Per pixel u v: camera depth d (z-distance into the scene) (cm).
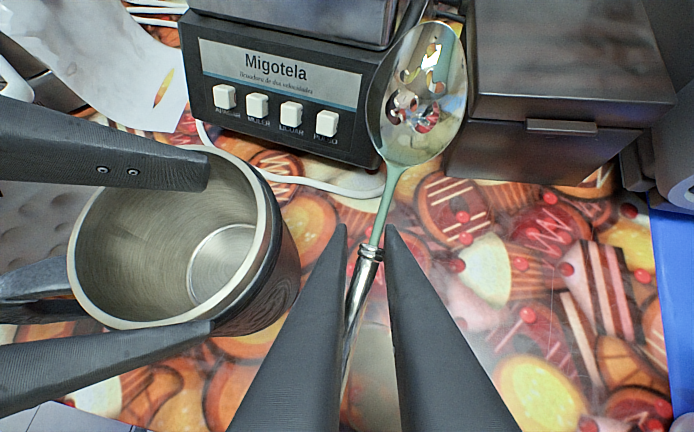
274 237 14.9
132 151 9.6
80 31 27.1
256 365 21.3
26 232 20.6
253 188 15.0
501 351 20.8
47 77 27.8
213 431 19.9
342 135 23.0
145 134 29.9
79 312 18.3
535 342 20.9
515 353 20.7
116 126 30.6
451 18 33.7
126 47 31.2
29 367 6.5
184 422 20.1
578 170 23.1
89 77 27.6
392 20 18.6
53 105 29.6
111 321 12.9
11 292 13.9
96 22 28.2
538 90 17.7
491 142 21.5
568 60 18.5
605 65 18.2
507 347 20.8
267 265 14.5
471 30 21.1
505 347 20.8
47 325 23.1
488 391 6.7
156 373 21.4
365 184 26.4
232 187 18.8
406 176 26.5
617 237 23.4
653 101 17.0
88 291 13.7
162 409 20.5
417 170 26.7
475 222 24.5
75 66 26.3
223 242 22.6
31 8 22.7
